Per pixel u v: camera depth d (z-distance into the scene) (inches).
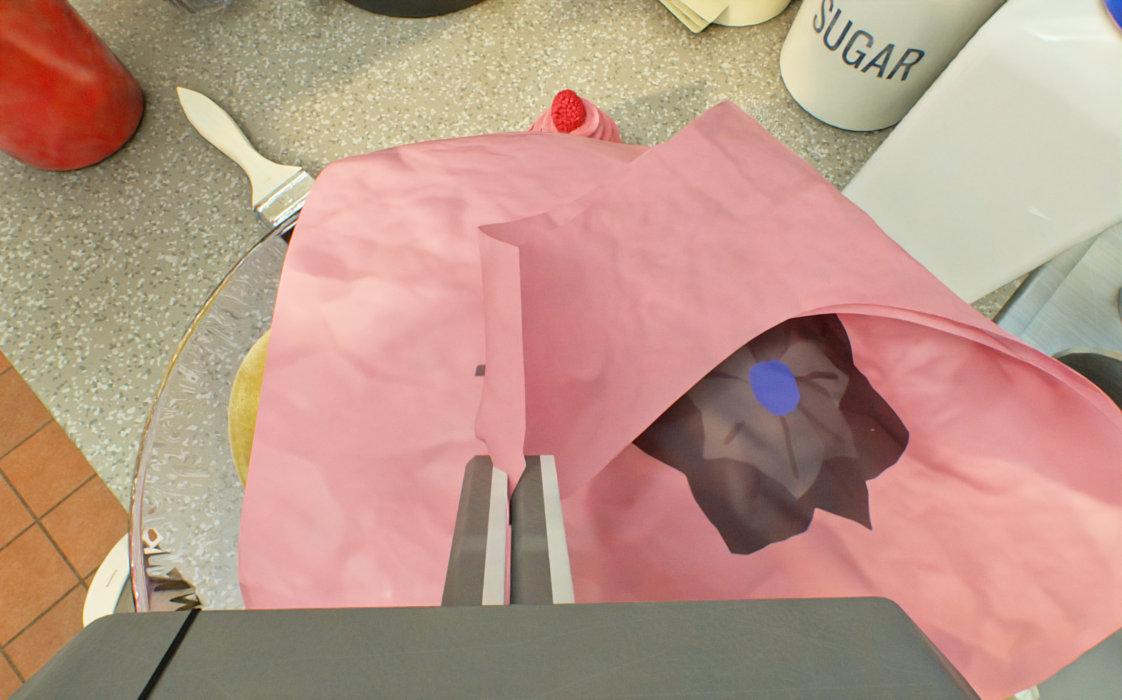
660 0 17.60
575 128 13.46
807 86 16.30
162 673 2.33
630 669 2.46
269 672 2.35
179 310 14.51
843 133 16.81
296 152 15.94
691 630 2.66
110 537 45.75
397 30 17.28
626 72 17.14
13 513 46.01
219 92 16.41
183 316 14.47
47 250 14.84
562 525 4.15
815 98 16.34
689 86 17.08
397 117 16.39
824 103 16.26
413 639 2.54
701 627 2.68
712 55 17.45
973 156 10.12
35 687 2.31
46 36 12.98
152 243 15.01
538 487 4.66
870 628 2.73
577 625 2.65
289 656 2.43
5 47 12.39
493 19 17.53
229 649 2.44
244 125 16.13
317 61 16.85
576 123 13.36
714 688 2.40
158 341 14.26
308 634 2.53
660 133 16.56
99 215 15.18
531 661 2.47
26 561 45.05
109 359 14.09
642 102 16.85
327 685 2.32
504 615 2.68
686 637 2.62
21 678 42.82
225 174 15.66
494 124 16.44
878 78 14.88
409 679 2.36
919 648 2.64
